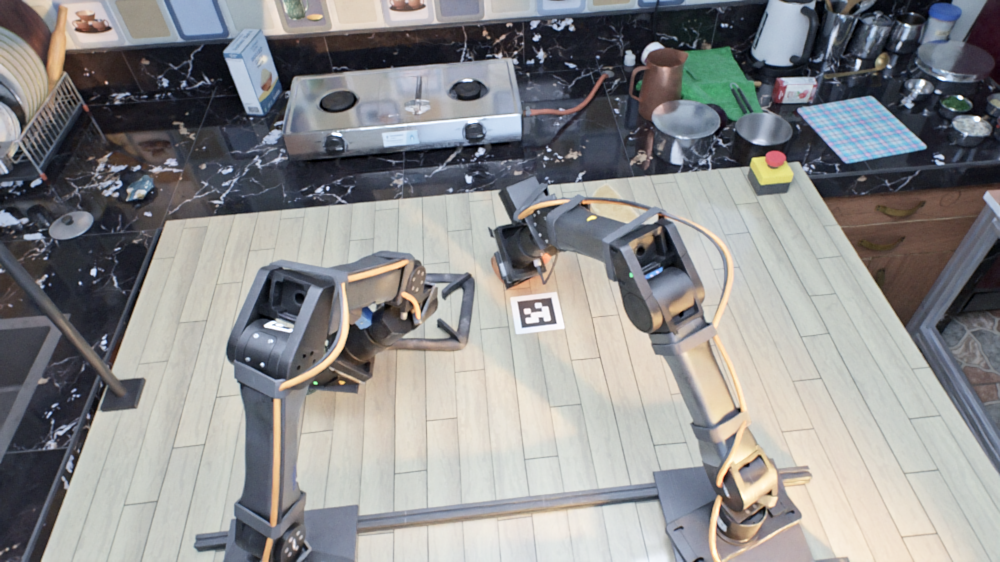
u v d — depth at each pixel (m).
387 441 1.093
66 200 1.739
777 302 1.259
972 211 1.868
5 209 1.723
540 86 2.021
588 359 1.187
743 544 0.919
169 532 1.004
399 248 1.395
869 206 1.821
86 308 1.483
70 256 1.597
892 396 1.114
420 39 2.026
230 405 1.151
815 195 1.457
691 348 0.828
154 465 1.080
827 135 1.798
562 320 1.249
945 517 0.976
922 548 0.948
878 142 1.769
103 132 1.941
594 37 2.066
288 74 2.077
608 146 1.808
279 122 1.943
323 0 1.931
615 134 1.844
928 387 1.123
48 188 1.775
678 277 0.837
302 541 0.863
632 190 1.491
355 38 2.007
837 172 1.699
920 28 2.010
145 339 1.256
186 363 1.215
